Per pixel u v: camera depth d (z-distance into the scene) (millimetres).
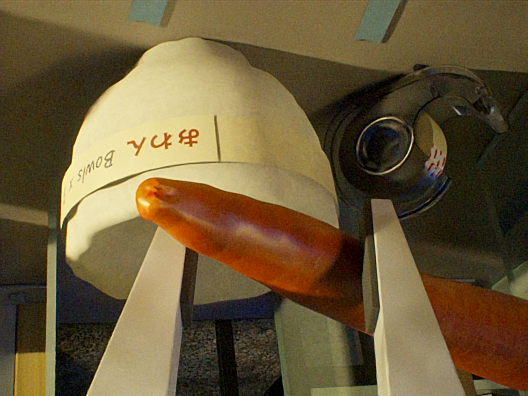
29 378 624
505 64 426
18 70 384
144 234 355
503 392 873
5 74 385
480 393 863
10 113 415
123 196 307
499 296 230
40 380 626
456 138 492
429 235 627
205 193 165
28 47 369
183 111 317
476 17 387
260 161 309
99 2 348
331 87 427
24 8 346
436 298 207
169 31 370
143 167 303
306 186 327
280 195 309
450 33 396
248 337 2999
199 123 310
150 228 350
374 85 430
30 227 536
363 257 186
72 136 441
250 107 325
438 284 212
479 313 216
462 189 559
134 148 309
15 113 416
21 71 385
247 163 311
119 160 310
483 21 390
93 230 313
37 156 456
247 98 326
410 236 625
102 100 349
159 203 158
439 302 207
